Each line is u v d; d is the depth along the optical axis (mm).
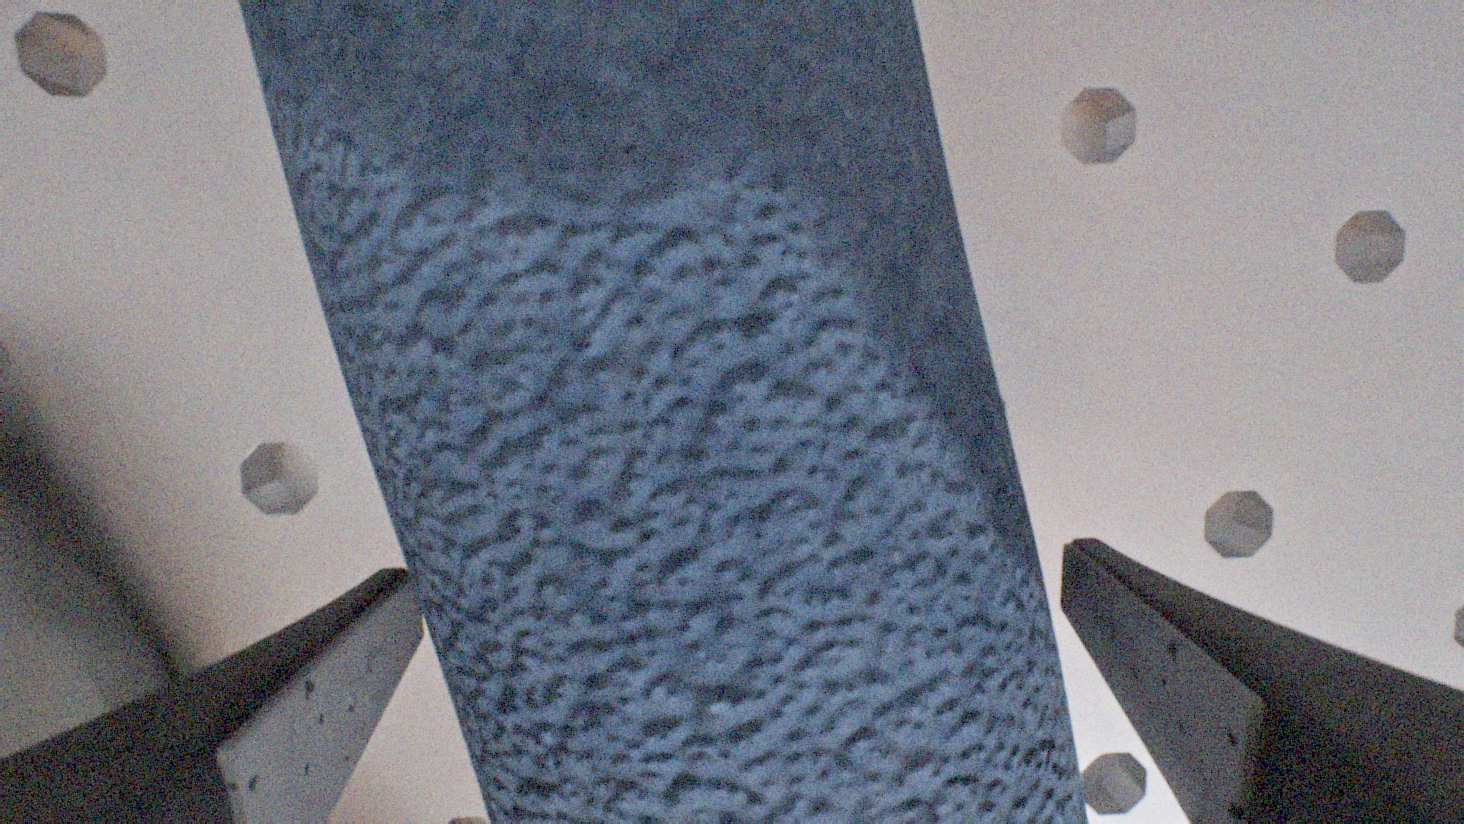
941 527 97
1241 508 173
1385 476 163
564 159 84
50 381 151
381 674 107
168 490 154
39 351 150
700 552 89
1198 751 86
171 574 156
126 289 149
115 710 80
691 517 88
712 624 90
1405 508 164
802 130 89
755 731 92
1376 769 65
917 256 97
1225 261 156
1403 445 162
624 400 87
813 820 94
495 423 90
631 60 84
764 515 89
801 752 93
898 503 94
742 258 87
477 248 87
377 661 106
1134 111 153
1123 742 168
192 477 154
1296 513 163
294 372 152
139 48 144
